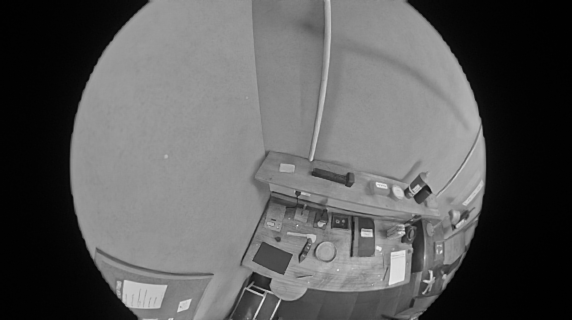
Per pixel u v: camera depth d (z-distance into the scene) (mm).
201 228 318
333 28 200
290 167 570
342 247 695
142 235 122
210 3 80
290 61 339
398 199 393
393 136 369
